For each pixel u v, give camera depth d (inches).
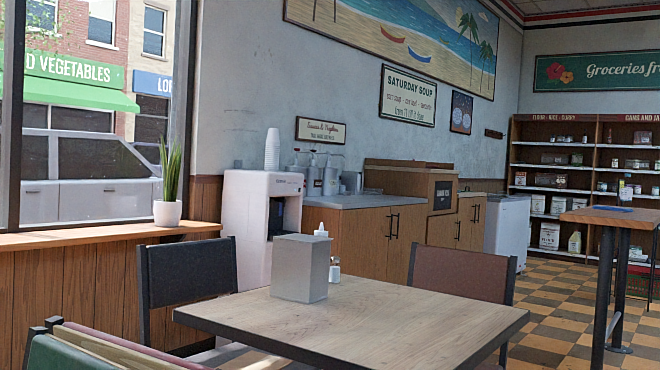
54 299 90.53
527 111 305.34
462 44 230.98
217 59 116.70
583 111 289.29
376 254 134.41
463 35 231.17
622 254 140.98
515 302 186.43
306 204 125.08
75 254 93.03
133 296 103.43
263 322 50.77
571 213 110.72
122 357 33.15
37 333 34.68
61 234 86.90
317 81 147.39
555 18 296.83
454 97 227.88
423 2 196.78
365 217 128.54
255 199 113.03
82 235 87.12
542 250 284.61
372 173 169.69
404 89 189.34
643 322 170.28
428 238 160.30
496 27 266.13
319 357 43.43
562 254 279.16
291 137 139.82
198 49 113.17
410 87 193.09
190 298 72.23
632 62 276.01
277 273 59.78
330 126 153.09
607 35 282.72
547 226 285.82
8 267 84.02
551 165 282.17
